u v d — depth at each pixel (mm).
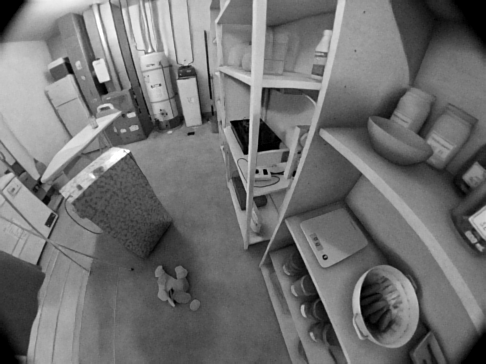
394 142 161
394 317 231
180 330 754
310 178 380
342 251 395
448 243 87
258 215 1021
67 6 639
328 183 426
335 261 376
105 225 705
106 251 1099
